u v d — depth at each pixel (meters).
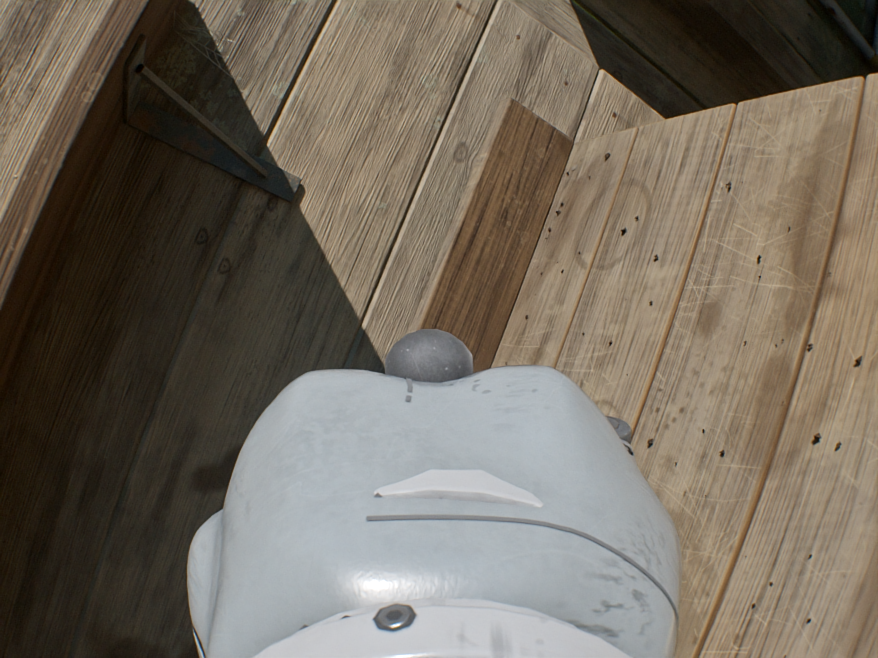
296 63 0.567
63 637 0.509
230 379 0.565
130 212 0.515
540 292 0.625
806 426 0.343
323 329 0.601
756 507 0.353
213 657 0.075
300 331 0.591
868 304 0.336
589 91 0.718
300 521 0.076
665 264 0.494
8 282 0.320
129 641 0.537
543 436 0.090
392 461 0.084
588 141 0.653
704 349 0.431
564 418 0.093
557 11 0.799
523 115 0.642
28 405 0.489
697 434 0.410
